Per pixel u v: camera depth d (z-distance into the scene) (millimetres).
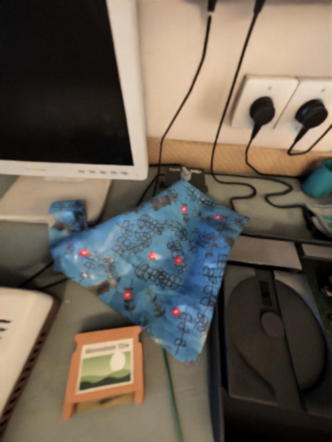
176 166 403
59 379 222
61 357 233
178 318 249
